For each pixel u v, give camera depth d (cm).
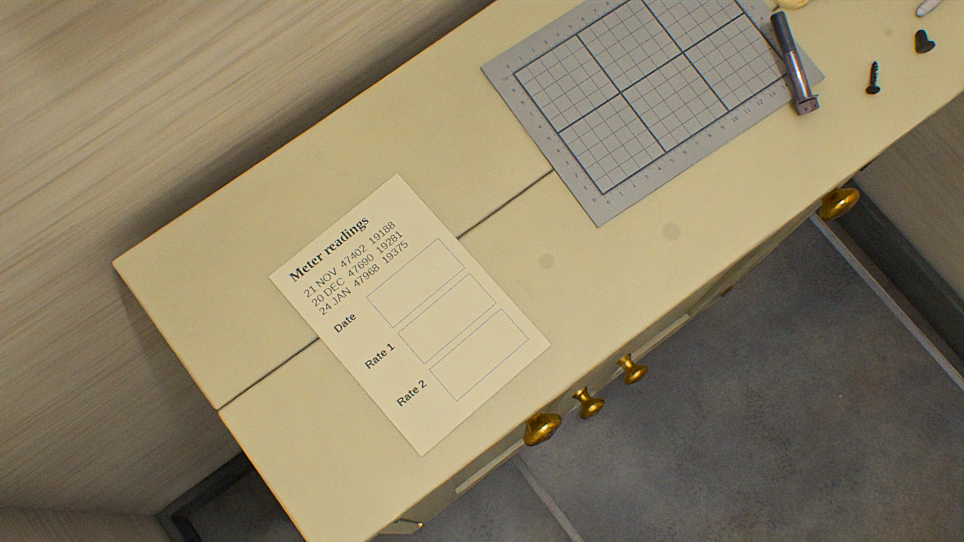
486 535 148.7
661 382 154.1
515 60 65.7
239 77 57.7
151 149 58.1
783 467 151.3
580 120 64.8
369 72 67.8
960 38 66.5
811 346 155.5
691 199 63.9
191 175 63.8
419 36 68.1
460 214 63.6
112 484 112.7
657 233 63.4
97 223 61.3
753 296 157.2
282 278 62.5
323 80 64.5
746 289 157.5
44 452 89.7
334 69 64.2
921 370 154.7
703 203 63.9
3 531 91.4
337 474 59.8
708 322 156.2
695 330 155.9
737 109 65.0
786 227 102.3
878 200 149.0
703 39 66.1
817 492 150.5
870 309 156.9
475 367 61.3
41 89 47.6
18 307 64.0
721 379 154.2
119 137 55.0
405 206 63.6
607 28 66.3
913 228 146.0
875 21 66.8
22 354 70.1
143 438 105.5
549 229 63.4
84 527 110.9
